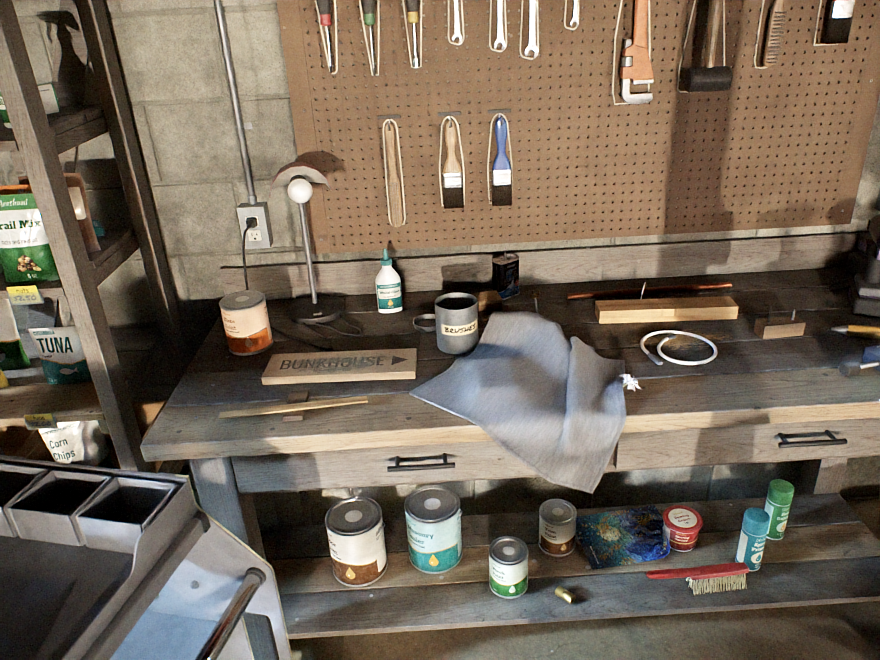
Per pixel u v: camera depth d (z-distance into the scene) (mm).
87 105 1691
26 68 1272
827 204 1885
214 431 1368
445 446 1439
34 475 1079
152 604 1192
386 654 1931
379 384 1503
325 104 1716
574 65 1699
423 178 1809
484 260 1919
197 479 1450
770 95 1750
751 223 1901
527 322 1598
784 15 1667
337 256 1923
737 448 1472
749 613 1999
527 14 1643
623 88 1674
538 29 1659
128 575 939
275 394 1485
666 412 1357
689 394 1411
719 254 1939
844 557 1939
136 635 1155
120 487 1048
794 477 2343
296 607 1868
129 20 1639
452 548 1937
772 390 1411
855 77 1738
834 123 1788
